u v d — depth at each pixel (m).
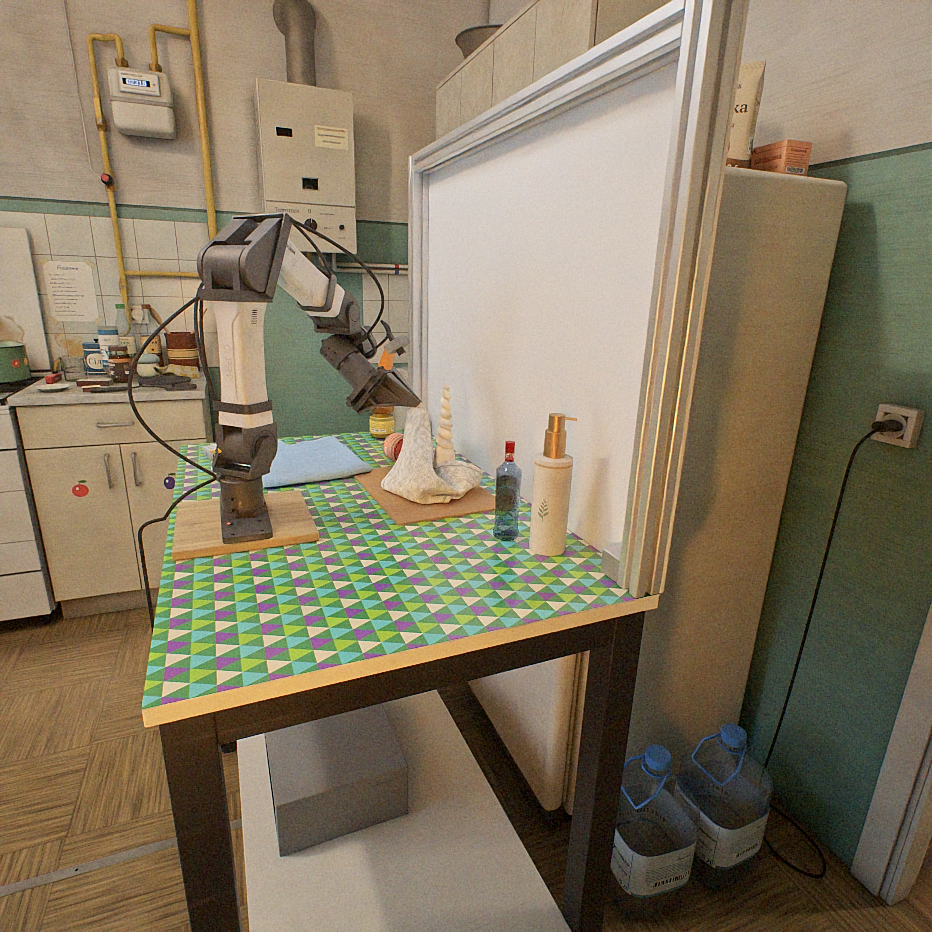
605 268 0.801
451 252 1.292
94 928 1.147
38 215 2.216
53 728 1.647
